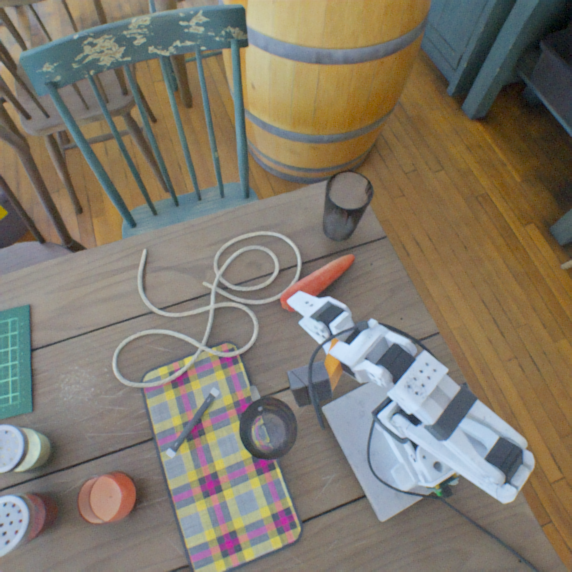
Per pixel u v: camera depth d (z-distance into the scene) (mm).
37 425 594
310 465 579
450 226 1629
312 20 1033
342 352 436
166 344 650
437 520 549
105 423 598
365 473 559
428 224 1632
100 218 1621
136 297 683
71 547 528
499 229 1627
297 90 1220
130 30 739
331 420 588
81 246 1121
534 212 1666
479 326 1453
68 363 635
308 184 1708
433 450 430
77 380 624
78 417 601
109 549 528
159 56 797
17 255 1049
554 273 1548
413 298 690
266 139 1500
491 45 1708
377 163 1760
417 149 1797
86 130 1818
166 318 668
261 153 1627
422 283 1521
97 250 720
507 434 376
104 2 2244
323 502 559
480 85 1742
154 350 646
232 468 571
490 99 1783
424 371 394
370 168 1748
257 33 1121
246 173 1058
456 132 1844
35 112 1268
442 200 1683
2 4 867
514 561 529
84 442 586
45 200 939
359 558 529
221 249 718
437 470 501
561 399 1345
